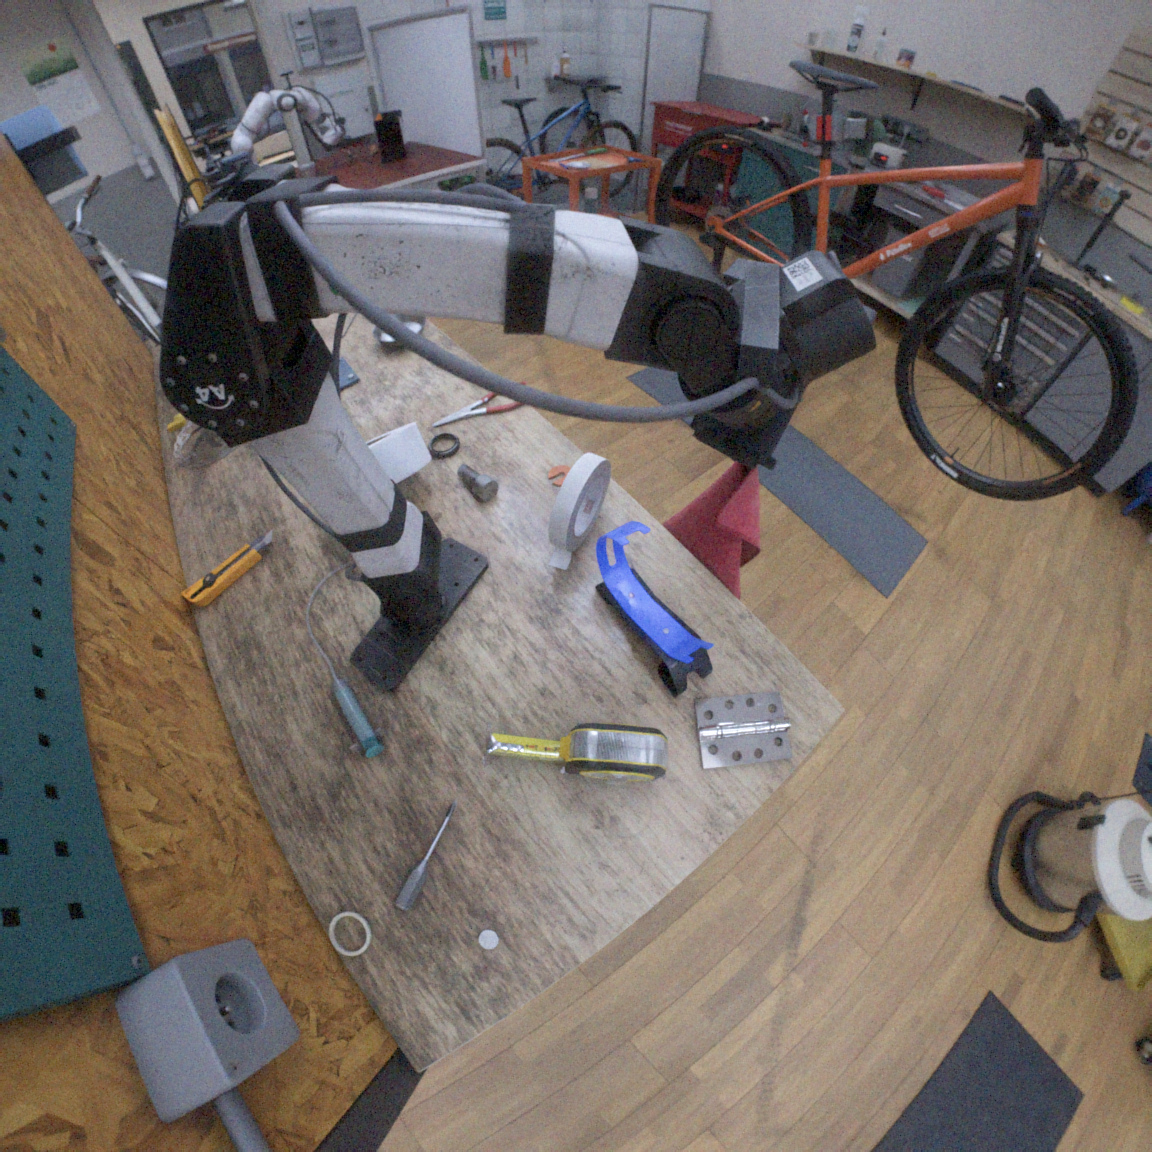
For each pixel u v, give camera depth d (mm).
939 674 1396
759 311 221
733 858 1147
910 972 930
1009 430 2087
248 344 182
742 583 1586
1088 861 782
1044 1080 691
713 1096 809
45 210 514
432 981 350
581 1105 809
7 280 352
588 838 426
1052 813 1031
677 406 178
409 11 2067
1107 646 1409
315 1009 274
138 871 221
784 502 1760
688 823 432
